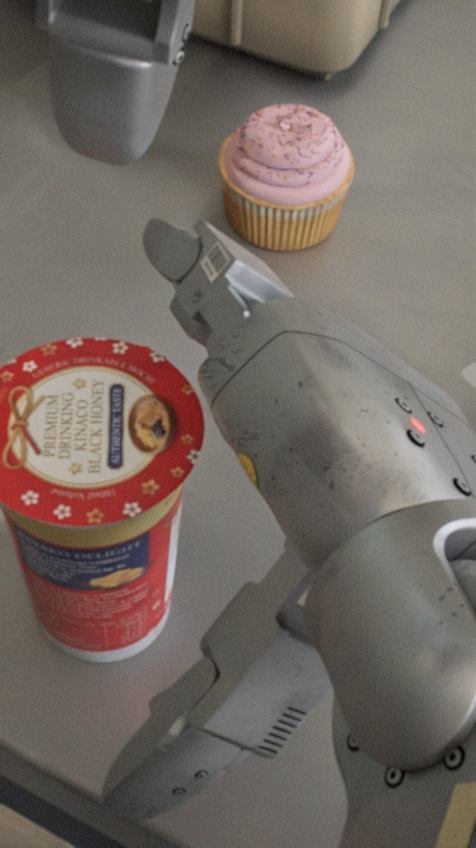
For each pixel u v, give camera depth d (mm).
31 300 540
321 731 421
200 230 368
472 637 238
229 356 318
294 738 419
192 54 653
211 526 471
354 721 249
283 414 295
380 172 600
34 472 351
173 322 535
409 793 236
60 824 538
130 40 221
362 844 235
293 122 535
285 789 408
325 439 287
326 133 532
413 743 235
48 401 367
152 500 347
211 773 328
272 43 626
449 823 221
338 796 407
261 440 298
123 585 387
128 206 579
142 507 346
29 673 431
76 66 226
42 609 413
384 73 648
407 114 628
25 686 428
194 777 327
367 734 244
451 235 574
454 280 556
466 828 217
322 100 633
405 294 550
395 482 279
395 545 262
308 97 634
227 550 465
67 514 343
